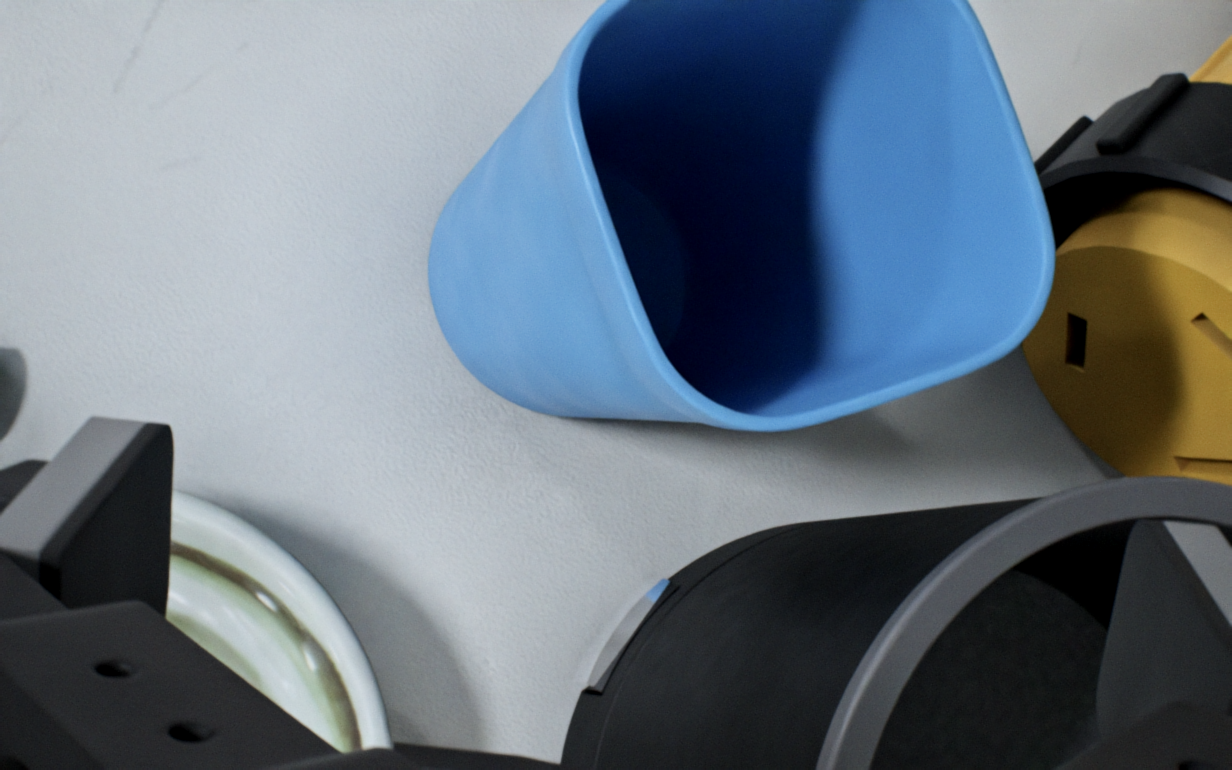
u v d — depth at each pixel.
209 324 0.337
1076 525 0.272
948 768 0.331
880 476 0.378
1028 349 0.366
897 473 0.379
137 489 0.169
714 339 0.351
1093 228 0.342
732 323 0.348
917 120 0.295
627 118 0.339
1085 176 0.365
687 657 0.318
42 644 0.116
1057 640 0.341
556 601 0.353
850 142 0.311
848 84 0.305
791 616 0.296
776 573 0.318
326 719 0.320
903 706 0.330
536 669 0.350
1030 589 0.340
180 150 0.338
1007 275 0.284
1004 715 0.336
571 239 0.268
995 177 0.284
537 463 0.354
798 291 0.332
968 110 0.284
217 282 0.338
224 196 0.340
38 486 0.158
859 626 0.274
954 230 0.295
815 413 0.262
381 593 0.342
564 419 0.357
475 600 0.348
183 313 0.335
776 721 0.277
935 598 0.263
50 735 0.108
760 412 0.273
